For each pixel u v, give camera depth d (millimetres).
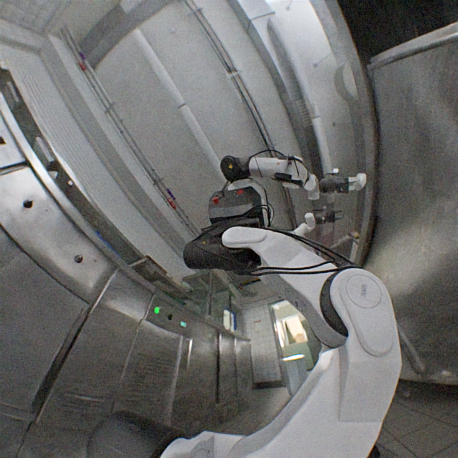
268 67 1345
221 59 1226
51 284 273
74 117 989
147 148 2127
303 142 1891
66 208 399
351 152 2072
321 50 1071
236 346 1246
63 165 627
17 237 199
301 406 89
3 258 146
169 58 1258
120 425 77
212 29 947
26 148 228
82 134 1132
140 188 1688
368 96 195
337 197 2678
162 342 597
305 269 252
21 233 215
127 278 615
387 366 67
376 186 349
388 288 406
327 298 196
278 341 2578
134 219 1742
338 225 3132
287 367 1272
